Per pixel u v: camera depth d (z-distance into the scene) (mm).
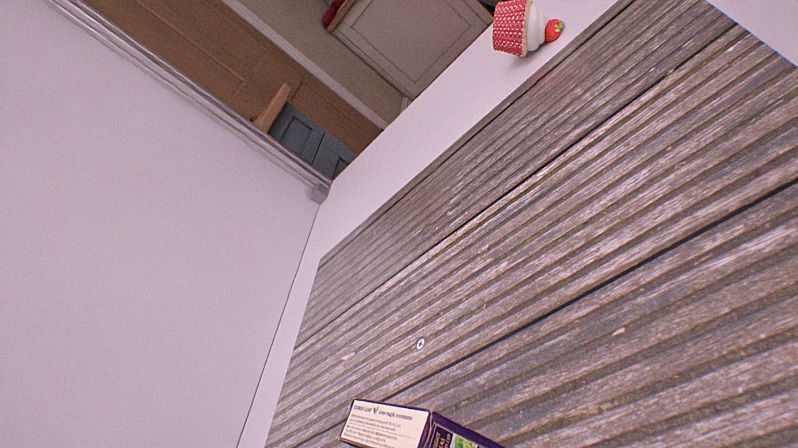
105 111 761
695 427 216
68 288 581
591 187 365
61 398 516
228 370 663
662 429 226
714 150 295
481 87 667
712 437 208
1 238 561
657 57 392
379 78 3200
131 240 672
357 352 503
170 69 878
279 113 1404
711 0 384
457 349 379
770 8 329
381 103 3008
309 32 2875
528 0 559
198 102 902
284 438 520
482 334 366
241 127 924
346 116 2638
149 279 658
